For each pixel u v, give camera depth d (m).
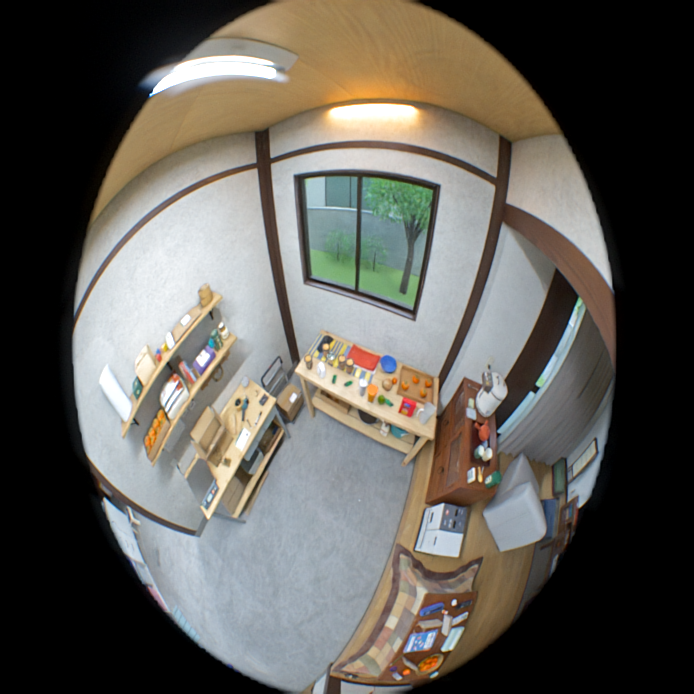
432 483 1.327
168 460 0.783
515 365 1.020
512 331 0.935
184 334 0.798
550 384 0.719
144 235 0.411
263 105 0.519
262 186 1.242
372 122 0.719
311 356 1.618
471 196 0.702
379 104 0.621
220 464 1.119
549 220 0.206
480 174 0.586
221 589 0.656
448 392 1.603
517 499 0.640
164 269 0.653
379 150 0.822
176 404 0.787
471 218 0.776
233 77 0.171
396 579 0.871
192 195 0.674
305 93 0.519
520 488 0.679
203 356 1.066
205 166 0.663
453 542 0.760
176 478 0.845
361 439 2.056
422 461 1.595
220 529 1.179
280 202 1.340
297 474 1.776
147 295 0.556
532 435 1.045
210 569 0.775
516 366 1.016
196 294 0.979
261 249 1.516
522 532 0.450
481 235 0.789
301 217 1.406
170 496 0.727
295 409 2.156
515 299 0.819
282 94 0.469
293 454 1.921
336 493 1.662
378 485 1.706
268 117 0.714
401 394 1.464
